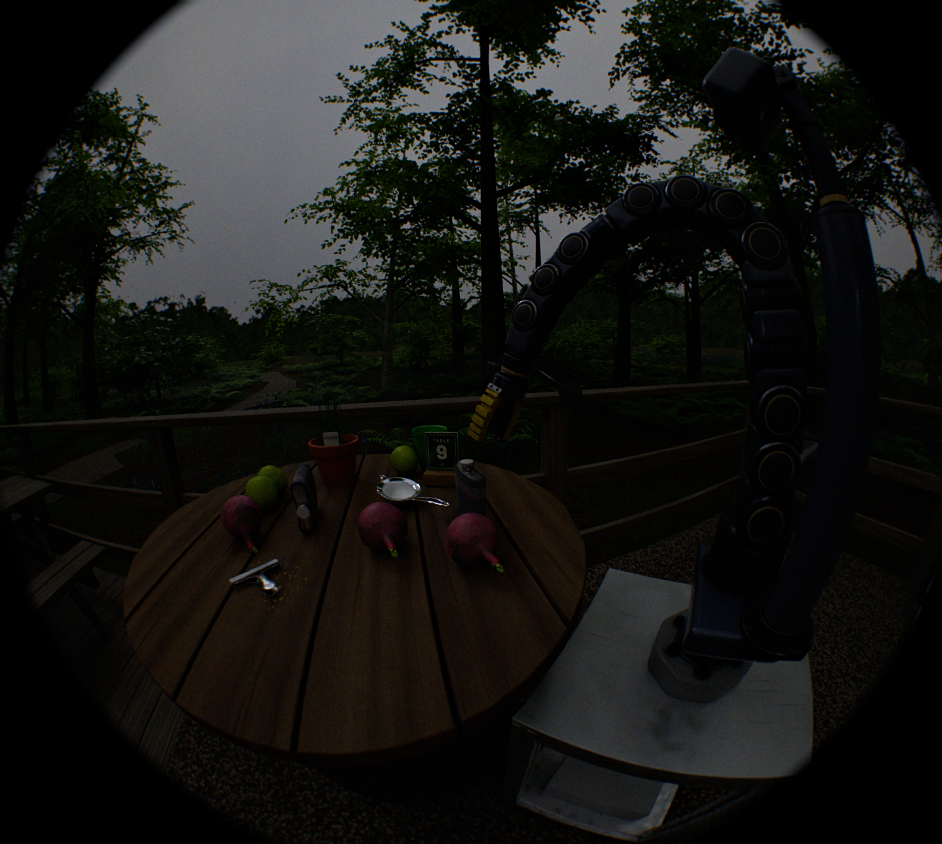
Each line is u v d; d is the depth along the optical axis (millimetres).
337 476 627
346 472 639
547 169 4114
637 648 345
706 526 1728
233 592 268
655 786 244
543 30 3372
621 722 223
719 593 237
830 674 325
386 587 332
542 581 341
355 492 611
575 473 1347
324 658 210
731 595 226
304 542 411
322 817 225
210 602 237
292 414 994
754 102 108
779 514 203
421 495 605
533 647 239
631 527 1494
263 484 481
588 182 4418
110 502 789
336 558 382
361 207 6779
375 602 303
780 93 94
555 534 448
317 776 376
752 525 222
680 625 325
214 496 518
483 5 2196
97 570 777
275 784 285
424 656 230
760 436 229
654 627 379
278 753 100
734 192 217
